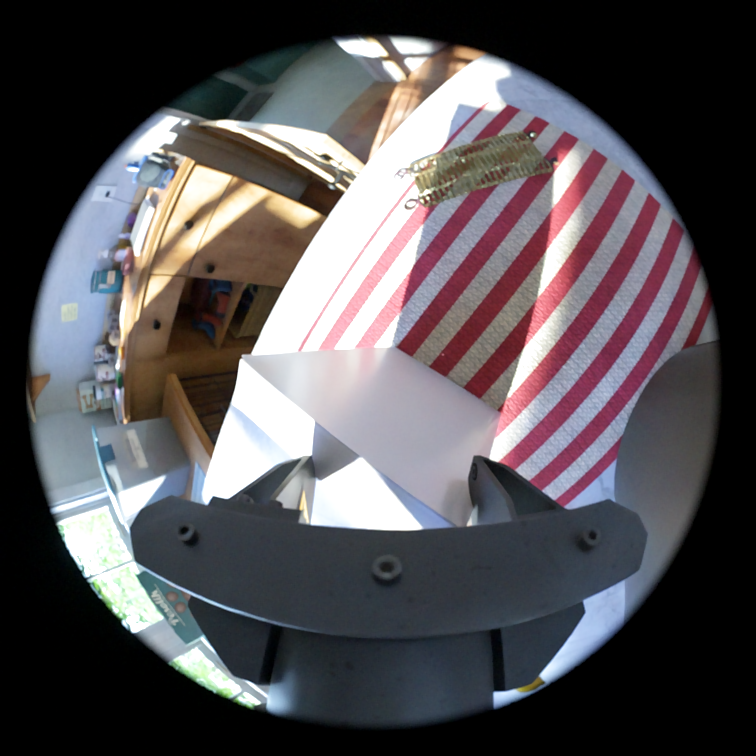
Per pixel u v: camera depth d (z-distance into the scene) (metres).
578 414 0.216
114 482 0.775
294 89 1.211
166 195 0.481
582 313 0.203
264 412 0.130
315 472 0.119
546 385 0.230
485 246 0.238
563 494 0.228
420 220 0.264
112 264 0.726
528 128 0.179
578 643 0.199
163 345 0.859
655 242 0.141
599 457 0.207
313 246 0.335
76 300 0.639
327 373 0.163
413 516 0.099
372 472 0.105
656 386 0.147
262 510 0.052
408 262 0.278
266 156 0.899
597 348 0.200
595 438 0.209
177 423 0.904
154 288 0.677
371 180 0.284
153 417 1.049
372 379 0.185
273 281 1.105
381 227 0.286
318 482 0.382
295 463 0.109
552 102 0.147
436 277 0.267
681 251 0.121
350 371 0.181
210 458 0.794
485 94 0.187
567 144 0.162
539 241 0.212
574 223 0.189
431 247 0.264
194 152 0.667
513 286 0.232
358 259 0.304
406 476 0.107
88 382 0.890
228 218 0.722
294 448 0.123
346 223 0.308
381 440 0.123
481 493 0.096
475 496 0.103
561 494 0.229
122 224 0.646
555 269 0.209
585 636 0.195
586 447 0.214
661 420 0.116
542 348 0.228
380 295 0.298
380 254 0.291
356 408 0.140
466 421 0.192
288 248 1.027
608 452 0.201
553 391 0.227
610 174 0.147
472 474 0.108
